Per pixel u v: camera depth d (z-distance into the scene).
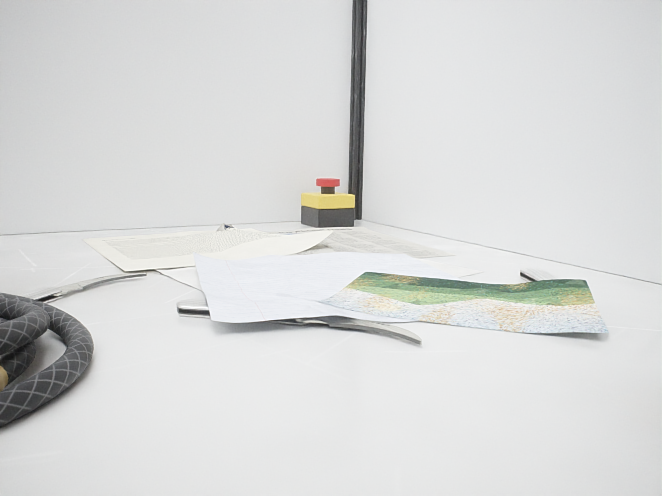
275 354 0.344
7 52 0.759
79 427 0.248
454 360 0.339
